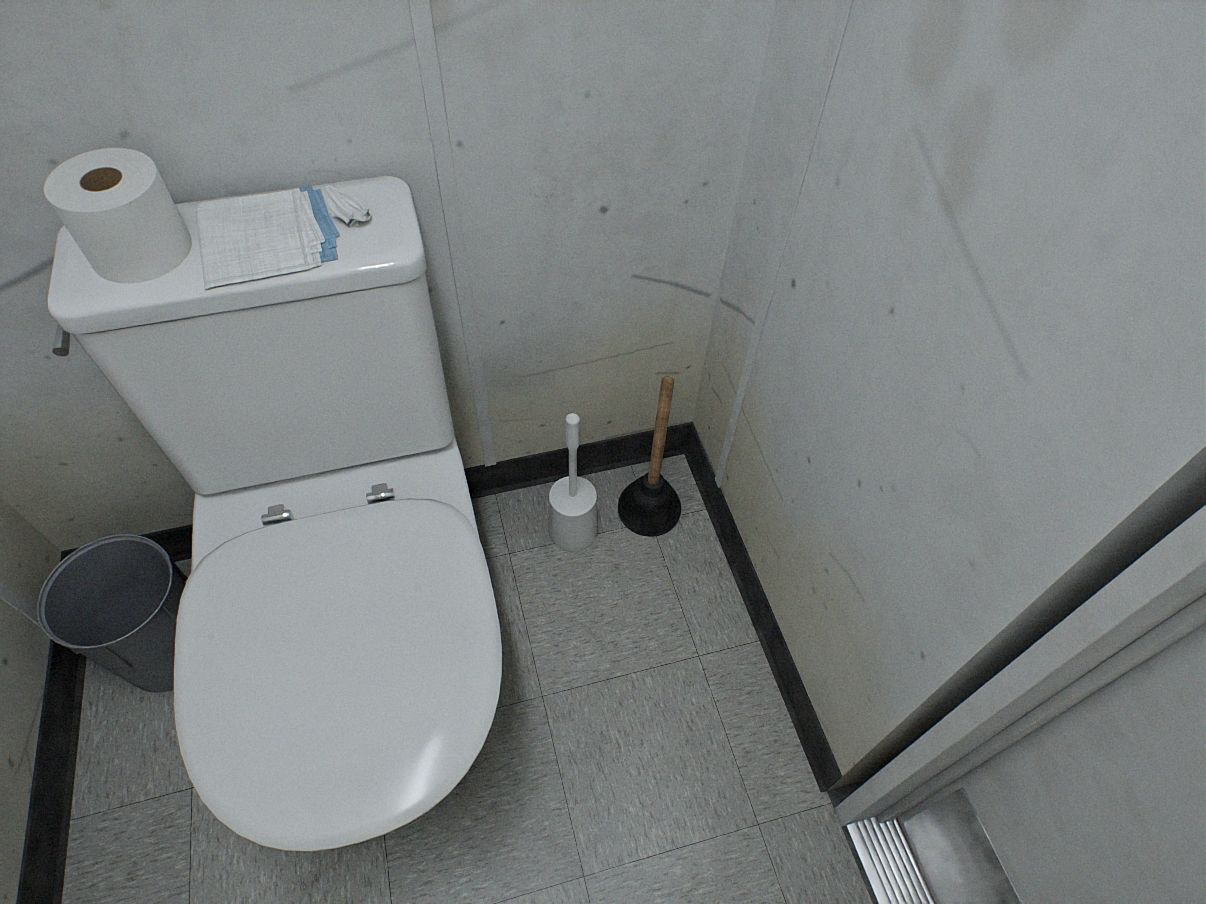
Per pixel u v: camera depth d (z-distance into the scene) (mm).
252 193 1042
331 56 932
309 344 1027
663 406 1416
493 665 1052
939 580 922
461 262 1216
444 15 929
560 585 1616
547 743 1440
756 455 1403
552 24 969
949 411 839
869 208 908
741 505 1533
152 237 896
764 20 1037
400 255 964
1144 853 834
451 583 1111
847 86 902
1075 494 692
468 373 1423
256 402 1086
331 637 1061
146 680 1415
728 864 1336
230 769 967
